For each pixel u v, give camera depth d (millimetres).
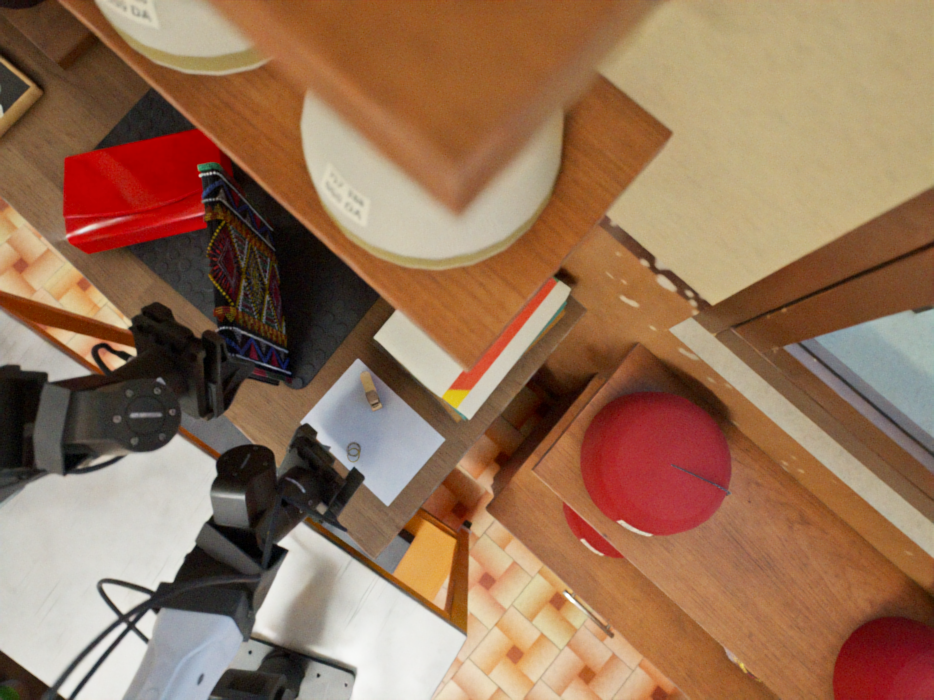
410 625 714
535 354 775
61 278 1671
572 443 718
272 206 800
